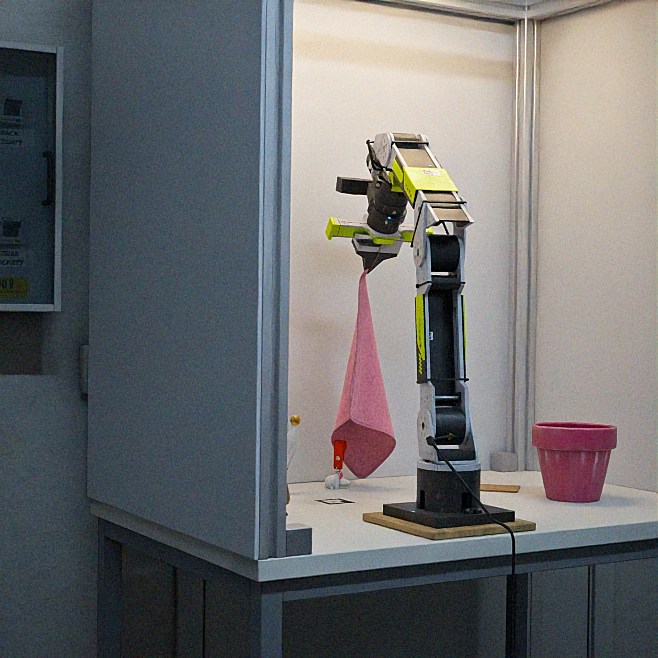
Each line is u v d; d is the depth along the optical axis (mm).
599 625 2834
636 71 2335
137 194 1955
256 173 1622
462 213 1915
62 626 2267
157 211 1890
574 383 2475
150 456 1909
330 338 2373
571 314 2483
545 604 2779
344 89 2376
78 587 2280
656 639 2931
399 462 2459
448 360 1957
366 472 2328
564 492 2153
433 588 2641
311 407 2356
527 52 2544
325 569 1677
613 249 2384
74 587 2276
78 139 2261
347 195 2385
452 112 2503
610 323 2391
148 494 1915
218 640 2413
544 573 2776
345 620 2543
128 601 2325
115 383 2030
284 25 1628
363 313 2251
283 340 1637
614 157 2383
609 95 2395
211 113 1734
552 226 2531
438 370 1951
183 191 1811
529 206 2567
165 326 1863
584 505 2124
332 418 2380
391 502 2126
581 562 1917
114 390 2033
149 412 1913
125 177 1997
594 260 2428
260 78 1613
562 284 2505
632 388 2341
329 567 1680
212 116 1731
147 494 1918
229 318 1686
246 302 1644
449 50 2496
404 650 2610
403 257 2452
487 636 2708
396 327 2448
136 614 2333
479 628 2698
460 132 2514
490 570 1830
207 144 1745
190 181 1791
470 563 1811
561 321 2507
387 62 2424
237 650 2433
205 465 1747
